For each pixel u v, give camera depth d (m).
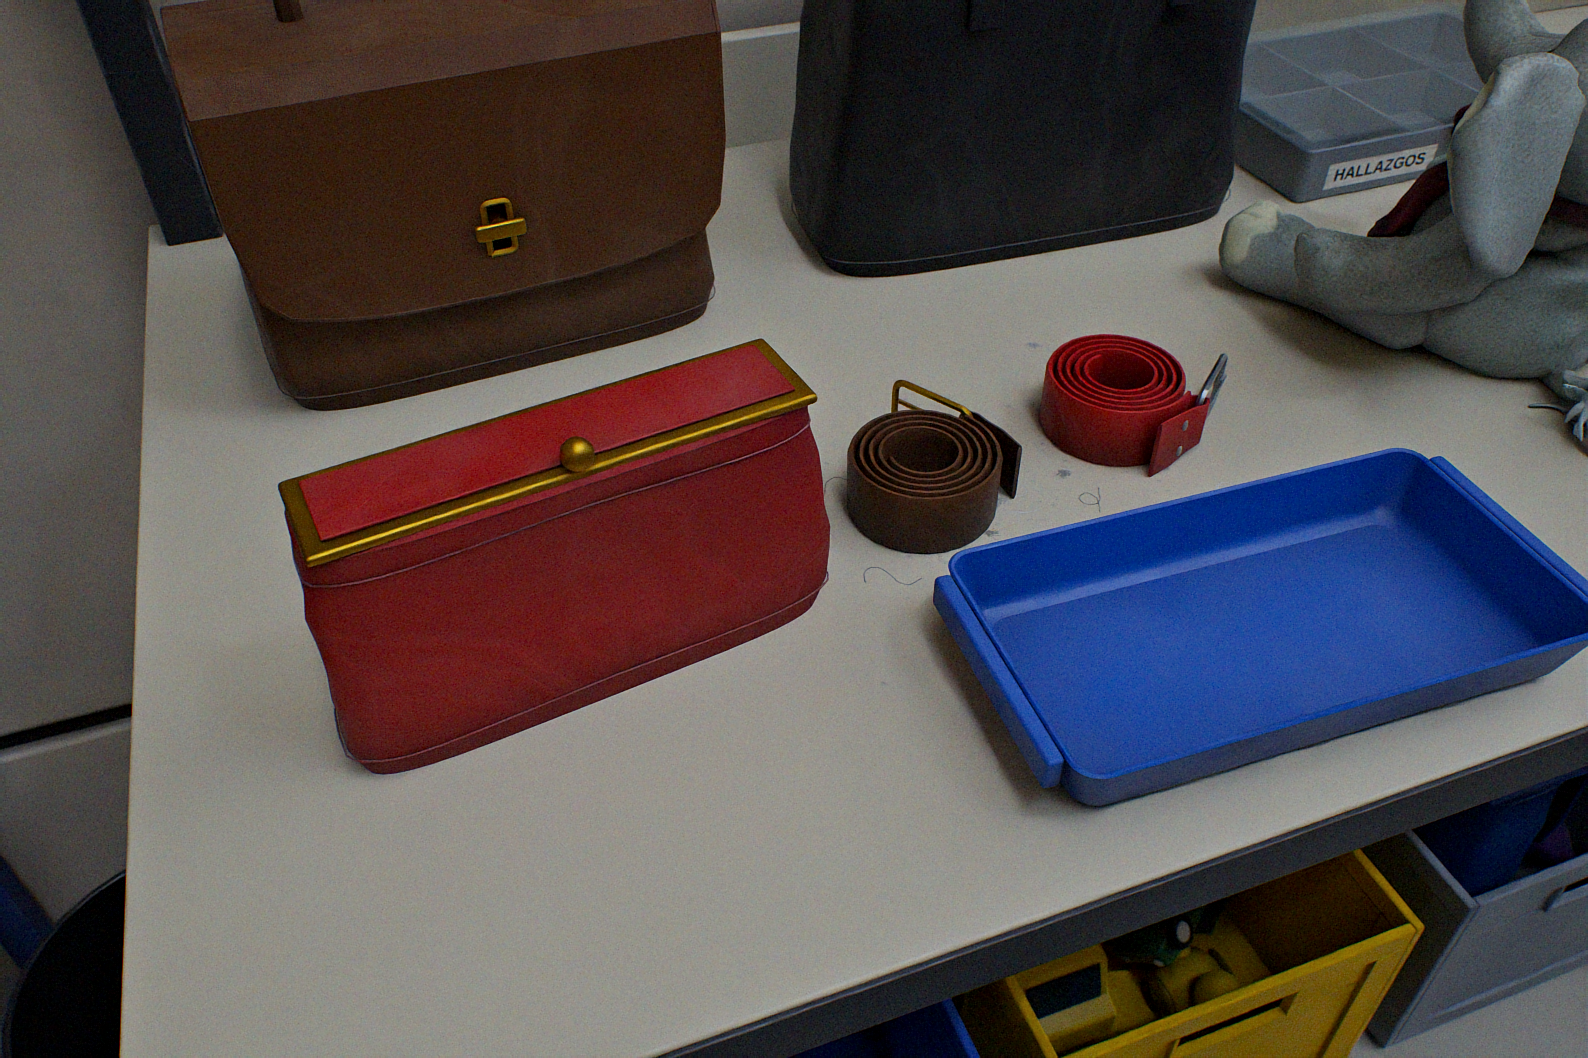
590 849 0.474
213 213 0.826
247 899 0.460
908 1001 0.449
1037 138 0.749
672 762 0.505
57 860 1.187
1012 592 0.562
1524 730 0.513
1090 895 0.458
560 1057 0.414
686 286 0.729
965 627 0.512
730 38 0.882
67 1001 1.094
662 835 0.479
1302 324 0.744
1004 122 0.736
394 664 0.462
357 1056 0.415
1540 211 0.594
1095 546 0.566
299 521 0.433
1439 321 0.689
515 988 0.433
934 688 0.533
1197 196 0.817
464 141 0.611
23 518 0.960
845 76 0.720
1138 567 0.577
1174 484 0.634
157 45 0.755
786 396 0.485
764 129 0.932
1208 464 0.645
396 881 0.465
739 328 0.747
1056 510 0.619
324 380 0.672
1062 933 0.459
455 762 0.506
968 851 0.472
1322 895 0.994
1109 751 0.502
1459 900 0.917
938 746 0.510
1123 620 0.557
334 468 0.454
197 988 0.434
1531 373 0.689
